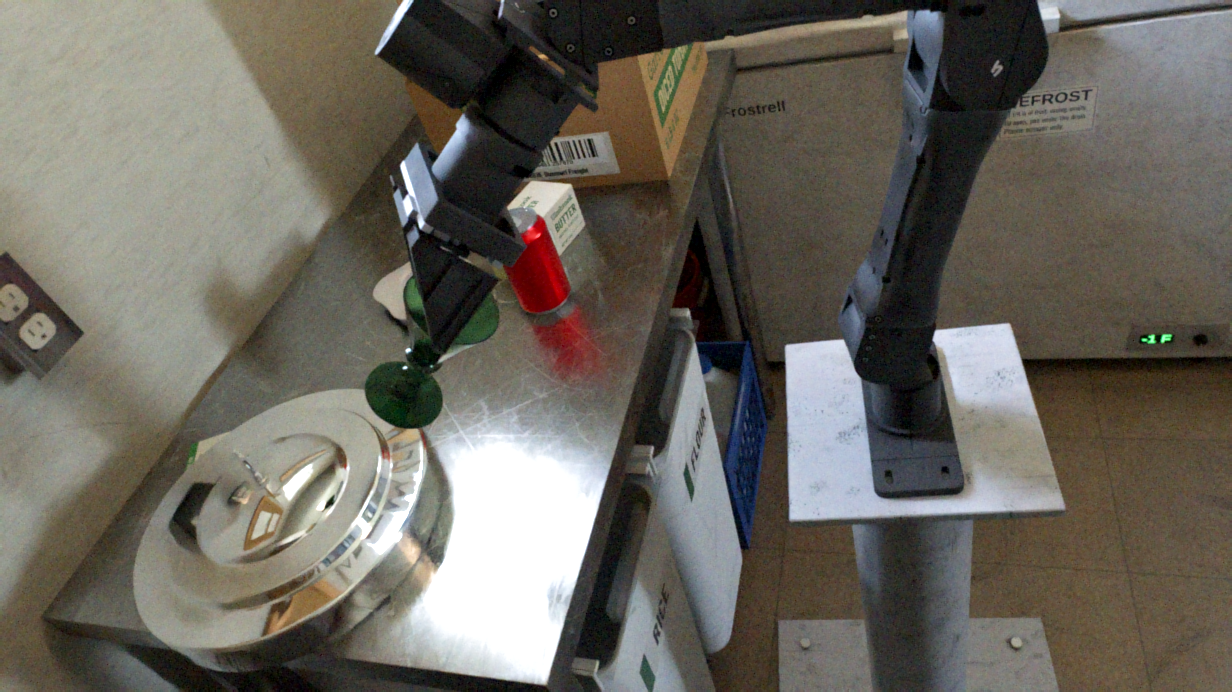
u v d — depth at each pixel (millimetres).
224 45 1138
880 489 740
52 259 909
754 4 503
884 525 840
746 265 1634
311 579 751
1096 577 1494
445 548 795
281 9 1241
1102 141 1426
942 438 761
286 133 1246
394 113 1503
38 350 849
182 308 1067
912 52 579
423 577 778
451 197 562
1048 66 1357
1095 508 1586
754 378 1793
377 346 1053
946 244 632
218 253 1123
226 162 1138
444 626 734
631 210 1122
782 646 1541
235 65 1156
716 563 1368
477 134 549
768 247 1756
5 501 858
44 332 853
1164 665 1365
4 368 859
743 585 1662
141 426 1008
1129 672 1371
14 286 825
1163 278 1589
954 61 515
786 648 1536
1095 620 1443
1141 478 1605
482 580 758
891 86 1443
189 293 1077
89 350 947
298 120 1271
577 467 824
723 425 1722
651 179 1158
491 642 711
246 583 754
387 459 832
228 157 1141
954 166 585
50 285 906
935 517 723
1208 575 1447
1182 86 1331
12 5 873
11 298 822
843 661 1492
